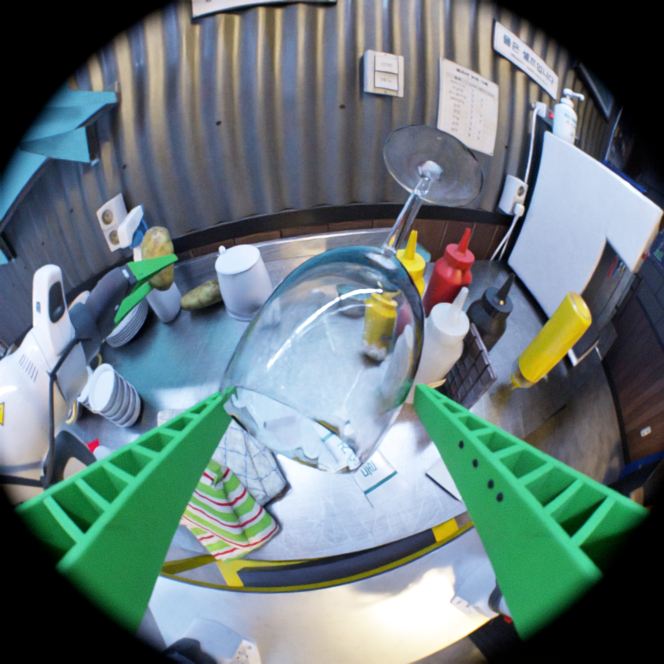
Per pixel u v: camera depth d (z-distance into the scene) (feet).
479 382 0.770
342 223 1.754
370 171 1.448
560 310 0.800
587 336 1.347
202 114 0.838
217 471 0.696
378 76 0.762
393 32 0.410
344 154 1.313
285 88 0.853
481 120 1.016
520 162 1.317
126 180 0.919
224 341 1.375
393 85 0.818
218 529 0.631
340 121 1.103
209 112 0.834
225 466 0.733
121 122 0.486
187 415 0.215
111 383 0.880
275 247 1.721
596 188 0.534
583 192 0.724
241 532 0.660
